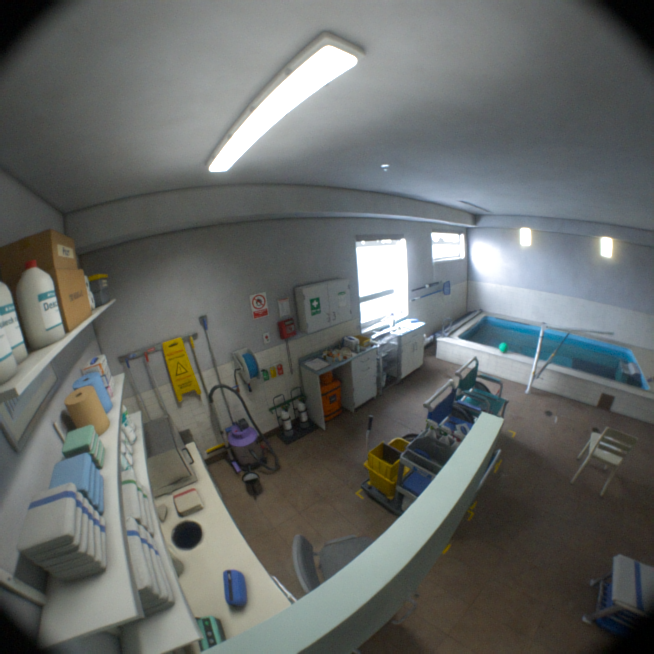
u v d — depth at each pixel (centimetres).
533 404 300.9
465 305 655.9
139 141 73.8
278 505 219.0
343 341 362.5
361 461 272.2
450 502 23.5
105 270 170.3
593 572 65.4
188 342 238.7
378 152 151.2
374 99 78.9
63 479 41.4
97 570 26.5
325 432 328.5
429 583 121.9
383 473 190.9
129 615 20.1
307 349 337.8
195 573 82.0
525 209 344.3
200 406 257.3
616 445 115.6
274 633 10.9
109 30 15.8
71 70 19.5
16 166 35.7
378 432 317.2
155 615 34.6
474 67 45.1
